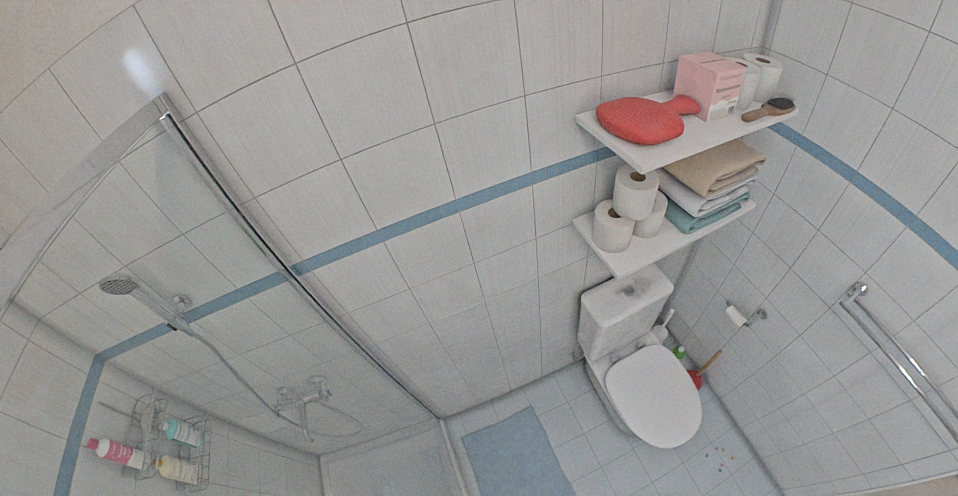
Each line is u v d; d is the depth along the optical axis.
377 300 0.915
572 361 1.861
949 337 0.424
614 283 1.284
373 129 0.593
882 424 0.628
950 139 0.357
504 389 1.771
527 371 1.701
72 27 0.261
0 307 0.120
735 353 1.338
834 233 0.735
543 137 0.743
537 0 0.524
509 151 0.738
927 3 0.300
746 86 0.615
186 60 0.381
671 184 0.848
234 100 0.456
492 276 1.025
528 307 1.233
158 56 0.356
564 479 1.455
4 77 0.231
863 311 0.641
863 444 0.698
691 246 1.444
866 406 0.690
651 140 0.568
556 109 0.702
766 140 0.882
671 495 1.286
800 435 0.996
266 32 0.411
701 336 1.577
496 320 1.214
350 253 0.770
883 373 0.626
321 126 0.550
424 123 0.623
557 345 1.598
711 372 1.559
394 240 0.793
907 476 0.523
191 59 0.384
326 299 0.842
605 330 1.211
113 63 0.325
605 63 0.658
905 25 0.365
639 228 0.864
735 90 0.600
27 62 0.244
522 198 0.850
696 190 0.754
